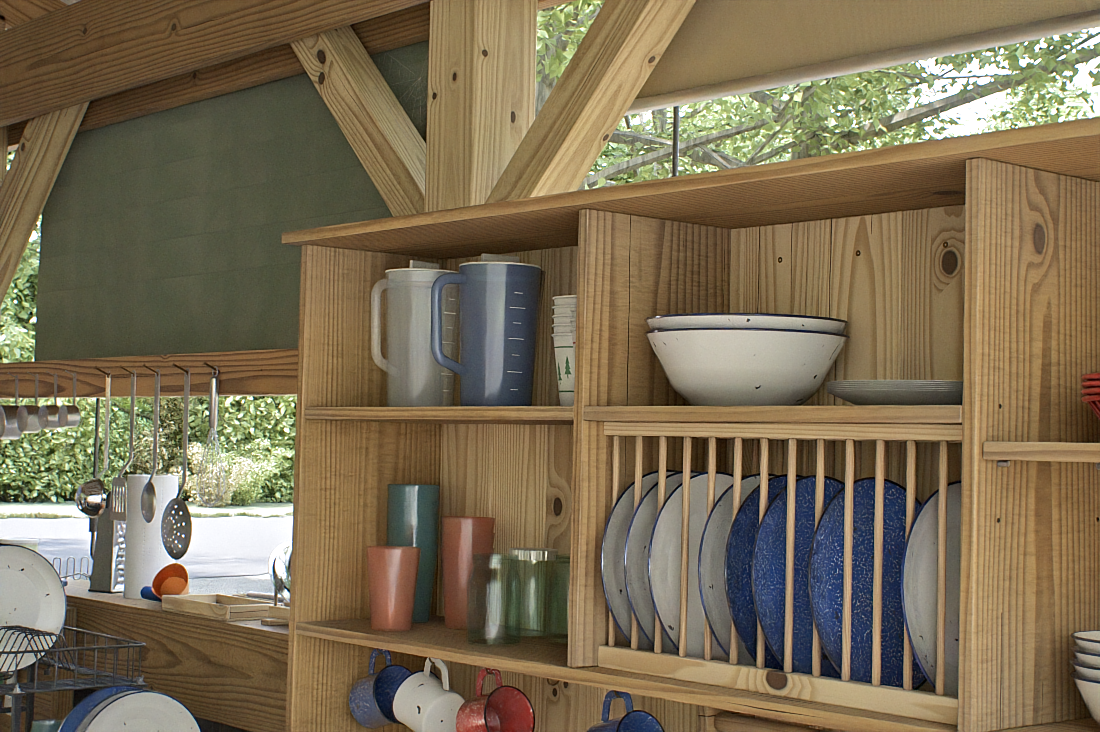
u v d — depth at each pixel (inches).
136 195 174.89
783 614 84.24
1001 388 74.14
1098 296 78.92
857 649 82.09
